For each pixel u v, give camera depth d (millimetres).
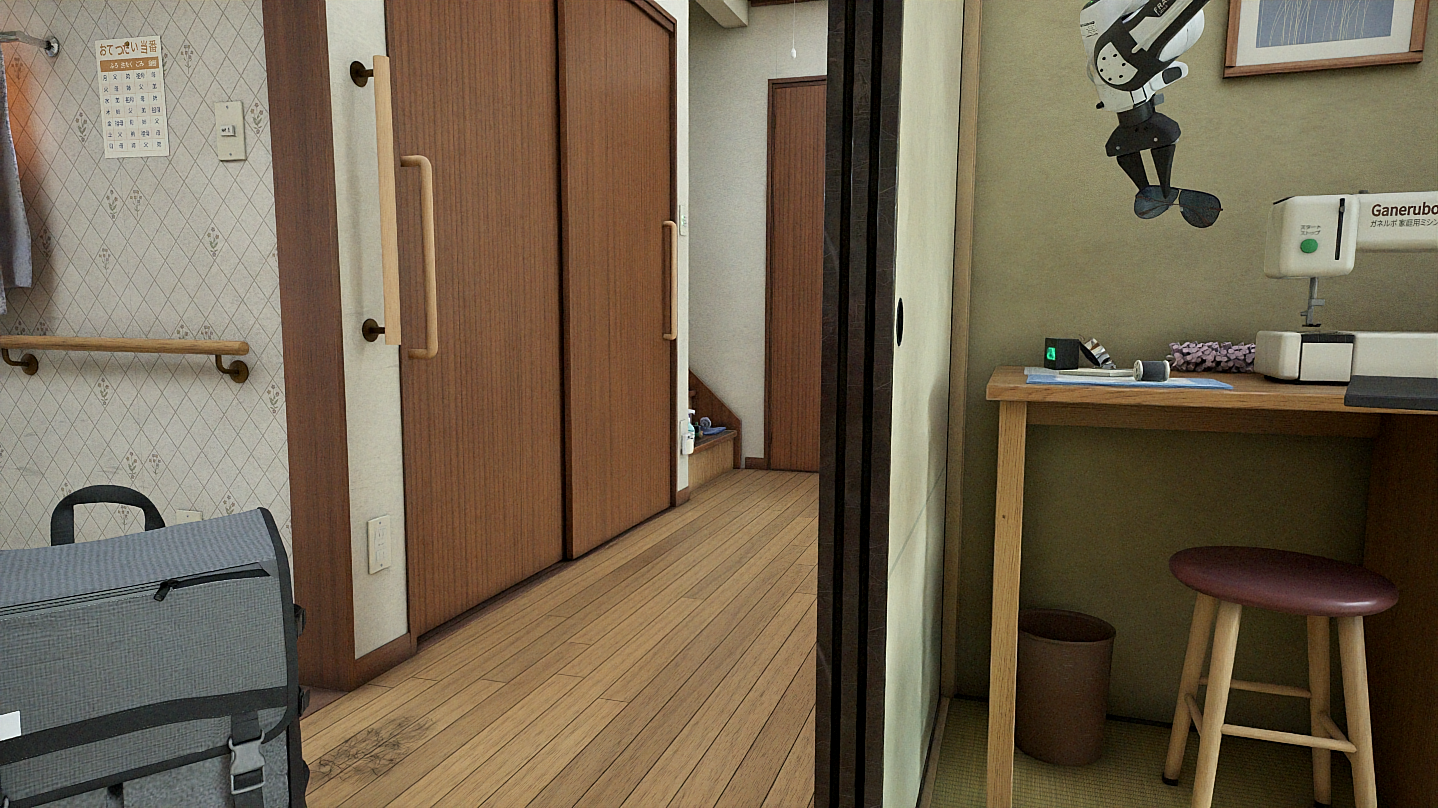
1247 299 1754
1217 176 1747
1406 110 1651
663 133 3602
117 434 2165
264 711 1254
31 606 1094
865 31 996
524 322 2724
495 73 2531
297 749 1326
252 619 1231
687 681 2049
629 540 3290
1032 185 1846
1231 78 1725
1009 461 1427
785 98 4530
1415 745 1485
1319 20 1669
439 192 2310
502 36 2559
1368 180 1678
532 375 2781
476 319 2485
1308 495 1758
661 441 3710
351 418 1965
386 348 2063
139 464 2155
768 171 4590
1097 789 1610
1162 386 1358
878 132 1072
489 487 2580
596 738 1778
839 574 1131
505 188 2599
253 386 2033
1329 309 1716
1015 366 1858
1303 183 1708
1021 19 1821
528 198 2720
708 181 4698
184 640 1180
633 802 1550
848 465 1052
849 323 1034
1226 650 1394
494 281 2562
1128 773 1667
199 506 2115
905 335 1133
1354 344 1393
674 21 3607
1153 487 1838
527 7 2679
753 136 4603
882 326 1005
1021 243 1863
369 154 1989
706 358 4803
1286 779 1660
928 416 1467
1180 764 1620
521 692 1988
